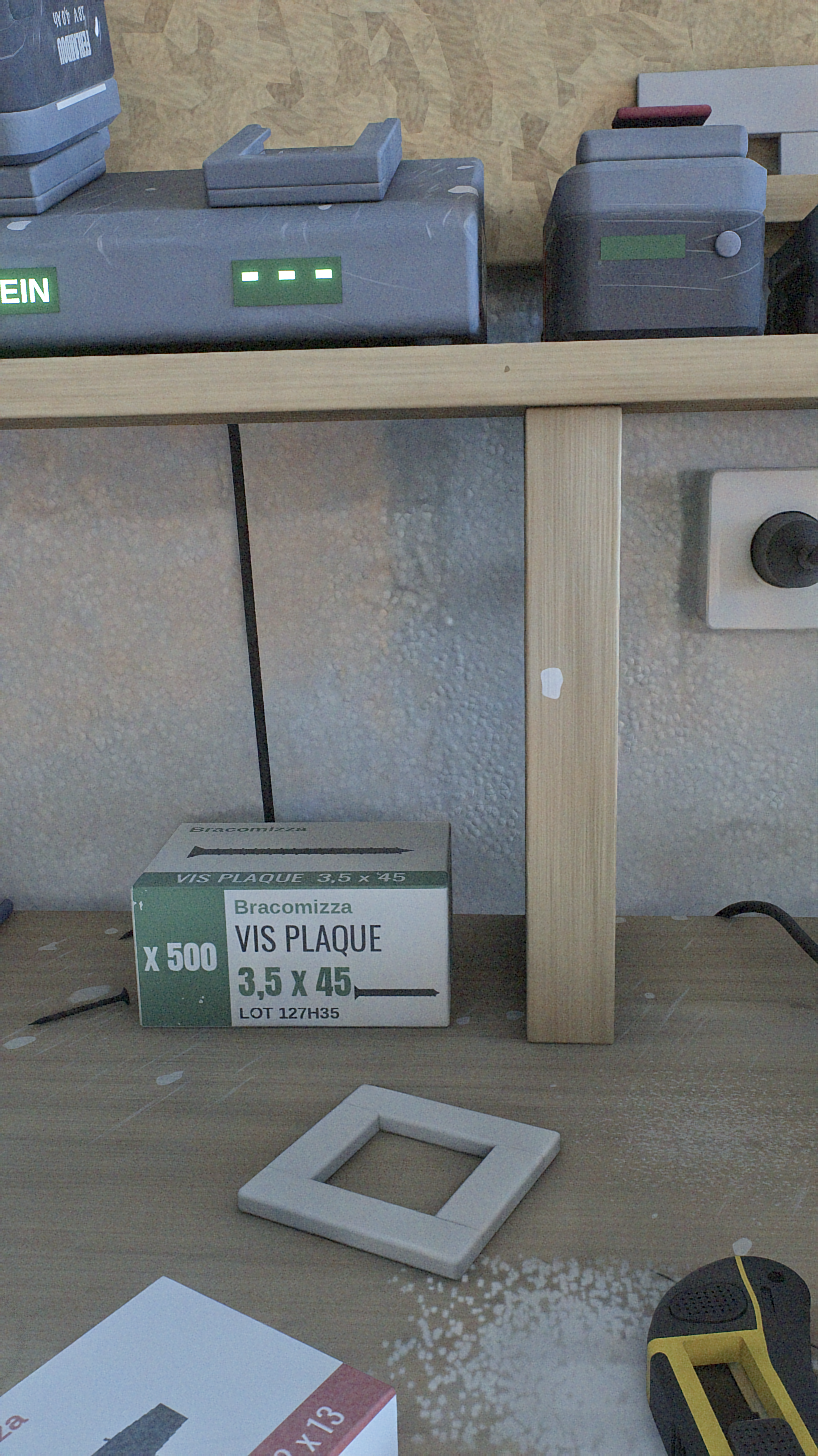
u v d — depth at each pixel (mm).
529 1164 424
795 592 637
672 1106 474
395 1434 267
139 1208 418
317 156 466
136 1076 507
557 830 505
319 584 696
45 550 705
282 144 605
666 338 461
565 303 462
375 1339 353
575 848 506
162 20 597
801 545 588
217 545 697
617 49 583
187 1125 469
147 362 467
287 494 687
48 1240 402
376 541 689
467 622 694
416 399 462
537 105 591
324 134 602
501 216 603
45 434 691
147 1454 249
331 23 591
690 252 451
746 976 588
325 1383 267
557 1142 441
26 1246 399
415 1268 384
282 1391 265
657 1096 482
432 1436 318
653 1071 501
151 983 544
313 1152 435
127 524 698
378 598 695
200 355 465
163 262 462
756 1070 500
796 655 683
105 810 736
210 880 541
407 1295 371
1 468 698
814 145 574
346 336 467
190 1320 288
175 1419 258
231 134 606
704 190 447
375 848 579
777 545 601
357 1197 408
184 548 699
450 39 589
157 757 726
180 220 473
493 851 721
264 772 704
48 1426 257
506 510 679
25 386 473
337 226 459
